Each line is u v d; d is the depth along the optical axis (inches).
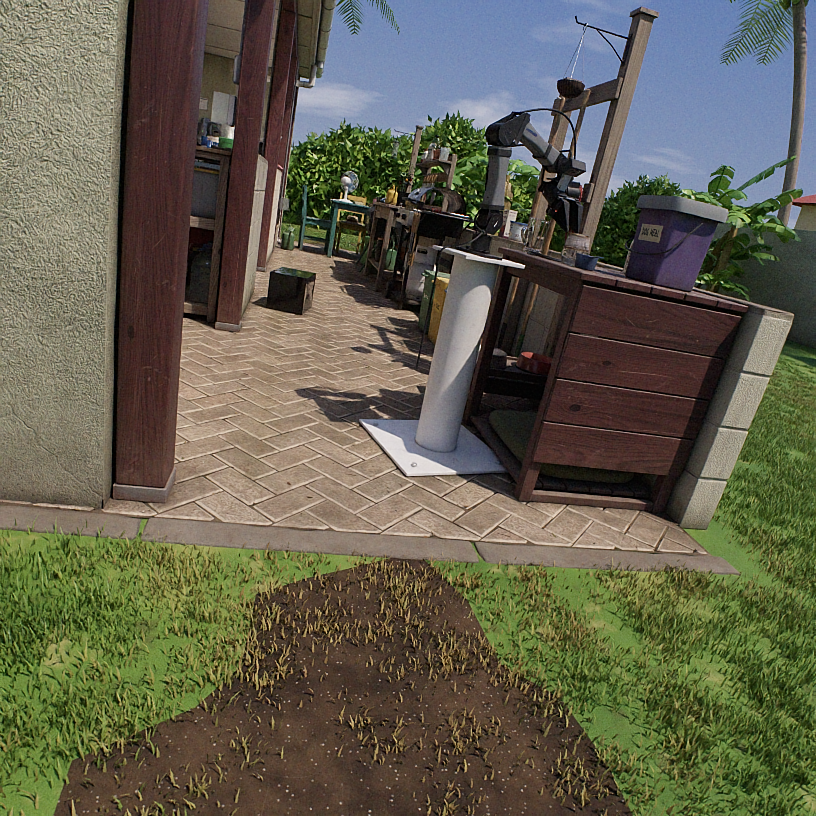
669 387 68.89
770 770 38.89
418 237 254.04
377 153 510.20
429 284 157.12
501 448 82.94
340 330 143.80
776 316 65.07
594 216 102.66
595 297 62.98
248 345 115.13
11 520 48.83
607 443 70.30
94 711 33.09
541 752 37.51
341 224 324.44
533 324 125.89
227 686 37.74
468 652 45.33
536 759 36.91
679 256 66.05
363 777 33.45
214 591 45.64
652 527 72.07
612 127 97.41
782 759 40.25
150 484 55.30
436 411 78.70
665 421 70.60
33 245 44.28
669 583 60.76
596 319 63.97
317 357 116.05
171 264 48.36
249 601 45.55
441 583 53.34
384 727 37.11
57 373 48.22
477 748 36.73
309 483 66.50
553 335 109.97
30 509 50.89
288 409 86.24
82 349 47.91
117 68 41.70
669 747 39.36
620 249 584.21
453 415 78.91
